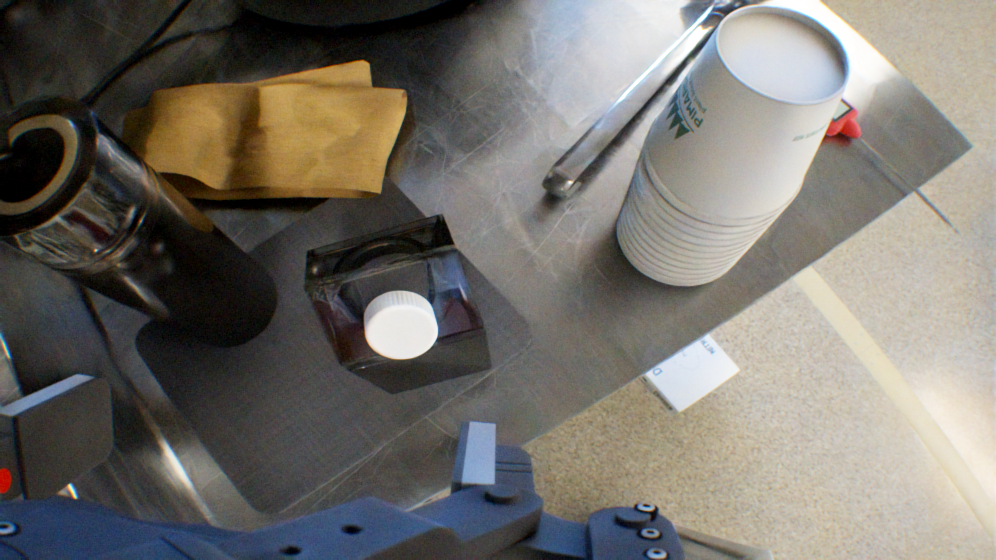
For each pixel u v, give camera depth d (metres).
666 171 0.367
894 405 1.332
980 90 1.581
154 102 0.545
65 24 0.608
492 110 0.549
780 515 1.272
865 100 0.547
